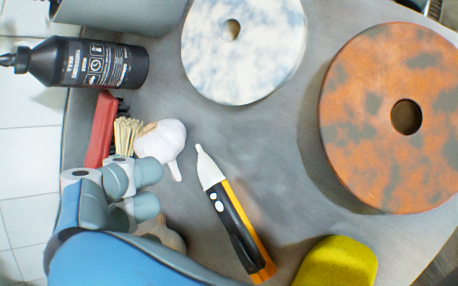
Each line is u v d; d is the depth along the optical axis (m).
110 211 0.168
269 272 0.221
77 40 0.252
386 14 0.155
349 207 0.188
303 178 0.213
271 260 0.233
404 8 0.144
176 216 0.318
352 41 0.154
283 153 0.224
